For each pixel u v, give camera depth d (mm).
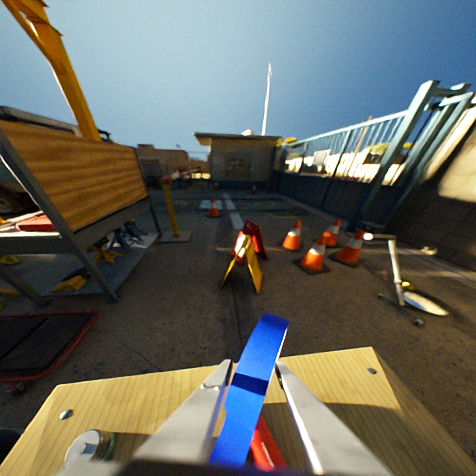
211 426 72
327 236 2218
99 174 1174
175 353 933
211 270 1677
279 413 259
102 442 204
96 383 289
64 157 903
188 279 1537
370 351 350
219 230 2715
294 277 1600
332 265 1812
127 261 1647
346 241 2416
